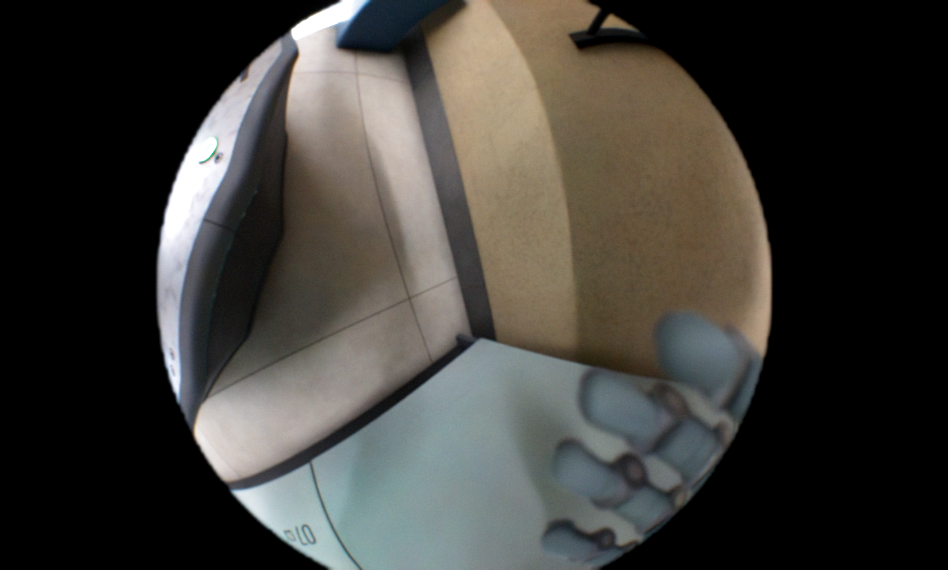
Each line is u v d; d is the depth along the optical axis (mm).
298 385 264
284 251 252
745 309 95
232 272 90
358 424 320
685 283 184
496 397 280
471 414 259
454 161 398
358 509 126
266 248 161
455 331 544
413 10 157
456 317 545
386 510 131
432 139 415
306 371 278
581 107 197
